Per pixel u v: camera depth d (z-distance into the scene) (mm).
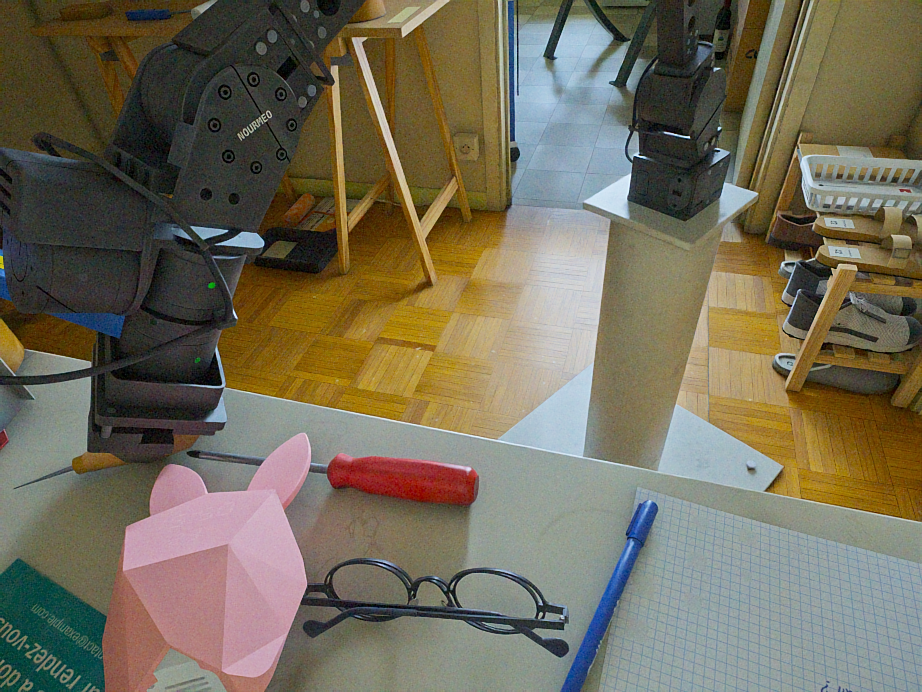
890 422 1316
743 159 1899
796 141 1703
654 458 1131
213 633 247
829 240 1291
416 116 2000
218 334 361
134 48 2145
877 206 1356
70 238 264
